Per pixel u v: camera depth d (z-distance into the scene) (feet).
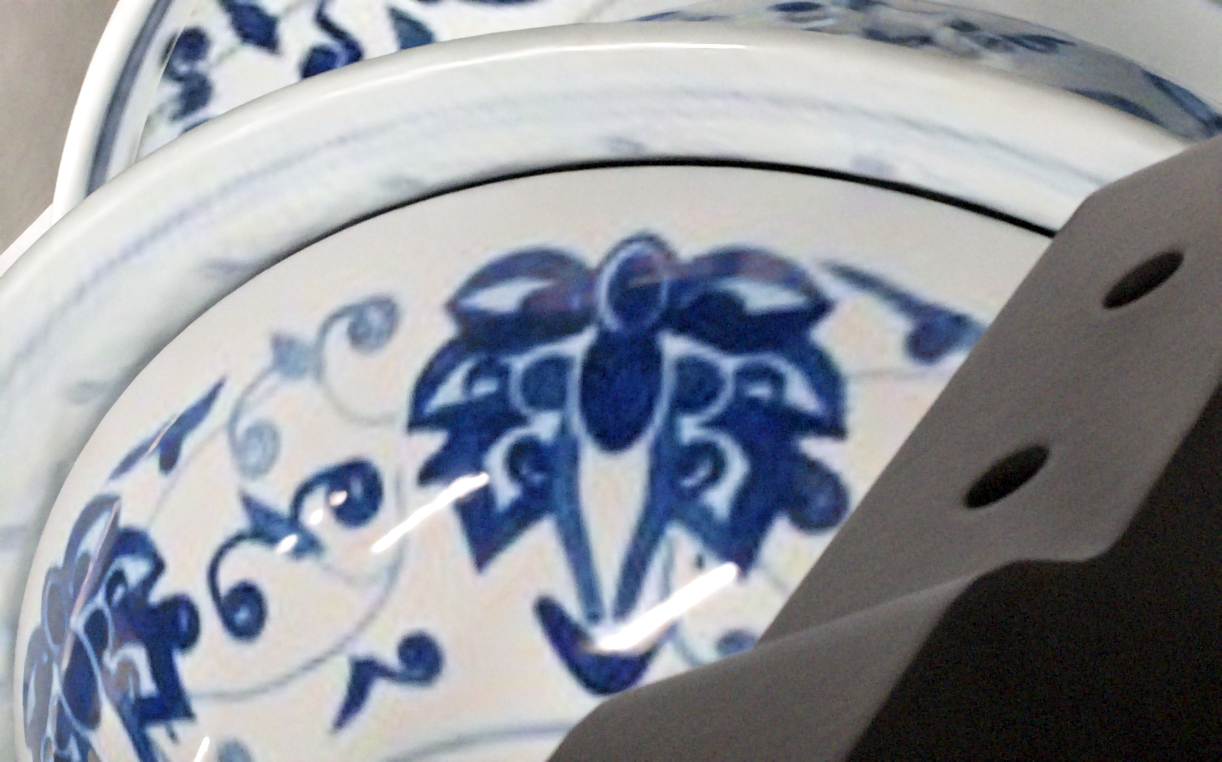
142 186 0.482
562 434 0.451
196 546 0.489
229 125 0.472
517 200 0.471
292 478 0.476
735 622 0.440
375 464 0.466
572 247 0.462
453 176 0.477
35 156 1.195
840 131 0.442
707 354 0.447
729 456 0.442
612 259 0.458
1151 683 0.220
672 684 0.235
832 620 0.247
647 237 0.458
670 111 0.449
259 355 0.489
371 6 0.653
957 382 0.276
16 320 0.506
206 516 0.488
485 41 0.450
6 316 0.505
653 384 0.448
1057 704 0.213
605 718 0.237
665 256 0.455
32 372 0.514
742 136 0.451
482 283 0.466
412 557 0.460
